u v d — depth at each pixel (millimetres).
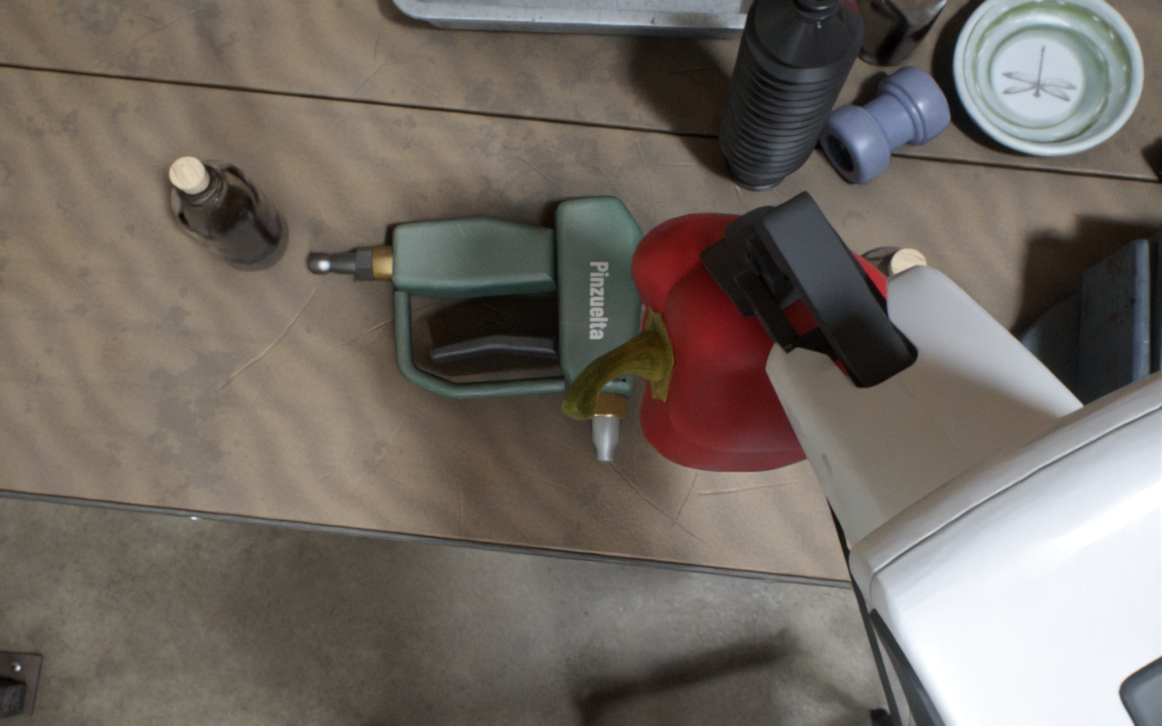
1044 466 155
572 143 632
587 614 1487
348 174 631
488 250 595
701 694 1472
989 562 151
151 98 637
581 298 587
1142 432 152
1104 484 150
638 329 590
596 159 631
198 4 645
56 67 641
